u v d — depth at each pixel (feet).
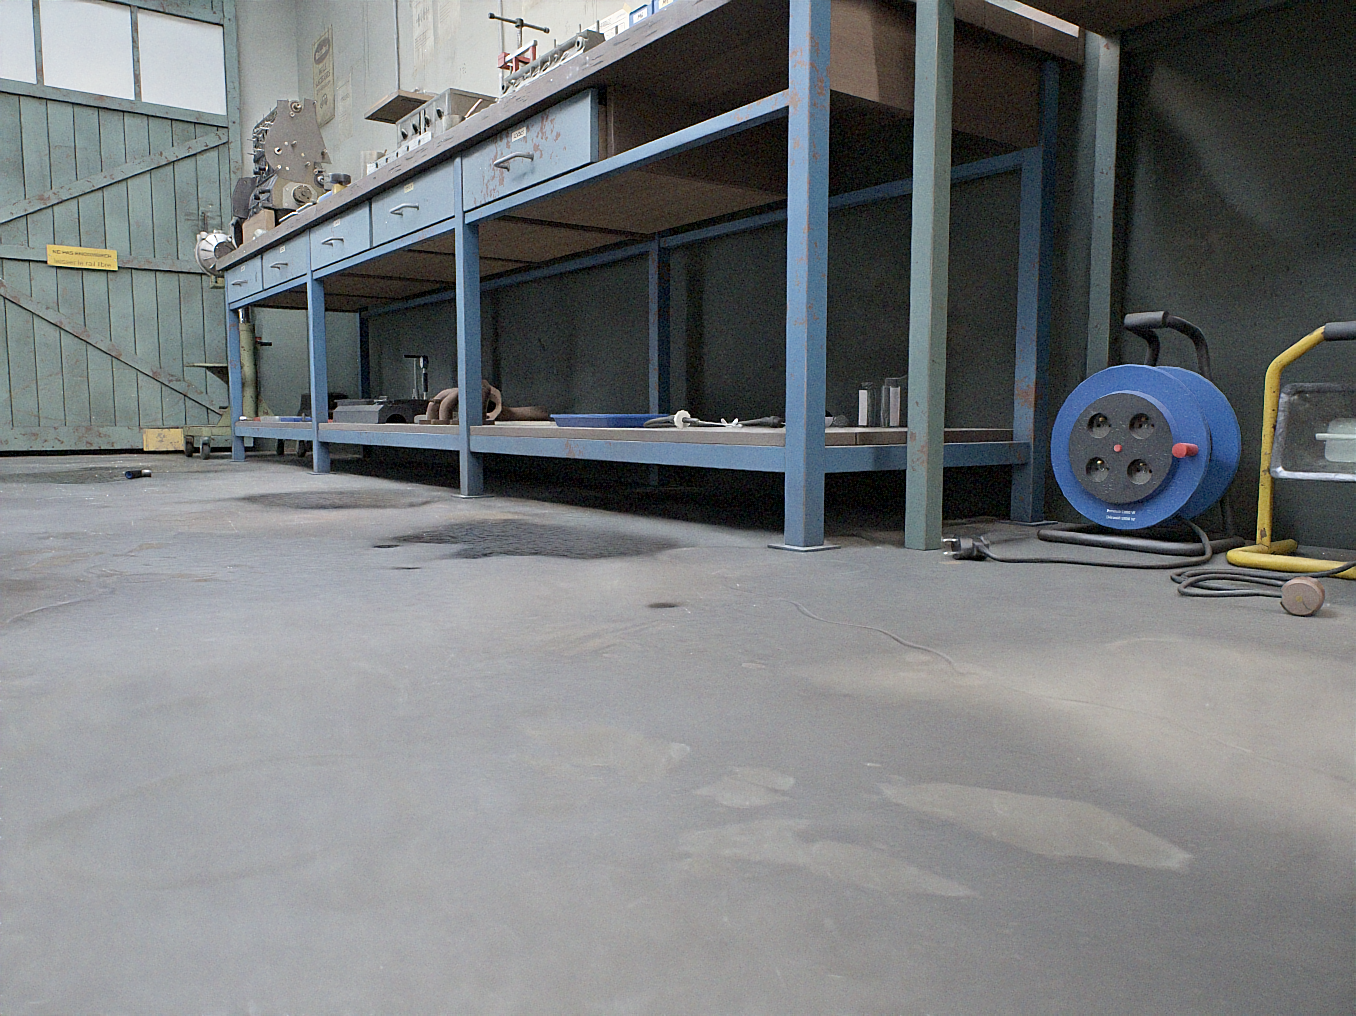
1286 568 4.204
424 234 8.485
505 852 1.522
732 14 5.143
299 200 13.422
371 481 10.072
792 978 1.181
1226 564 4.451
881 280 7.259
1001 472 6.528
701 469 9.115
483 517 6.493
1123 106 5.620
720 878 1.436
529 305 11.566
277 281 12.115
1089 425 5.100
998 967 1.205
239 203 14.313
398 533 5.635
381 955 1.232
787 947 1.250
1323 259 4.949
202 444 14.880
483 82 12.187
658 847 1.539
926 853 1.518
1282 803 1.713
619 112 6.283
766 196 7.332
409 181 8.640
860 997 1.143
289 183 13.463
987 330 6.552
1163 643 2.912
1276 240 5.116
